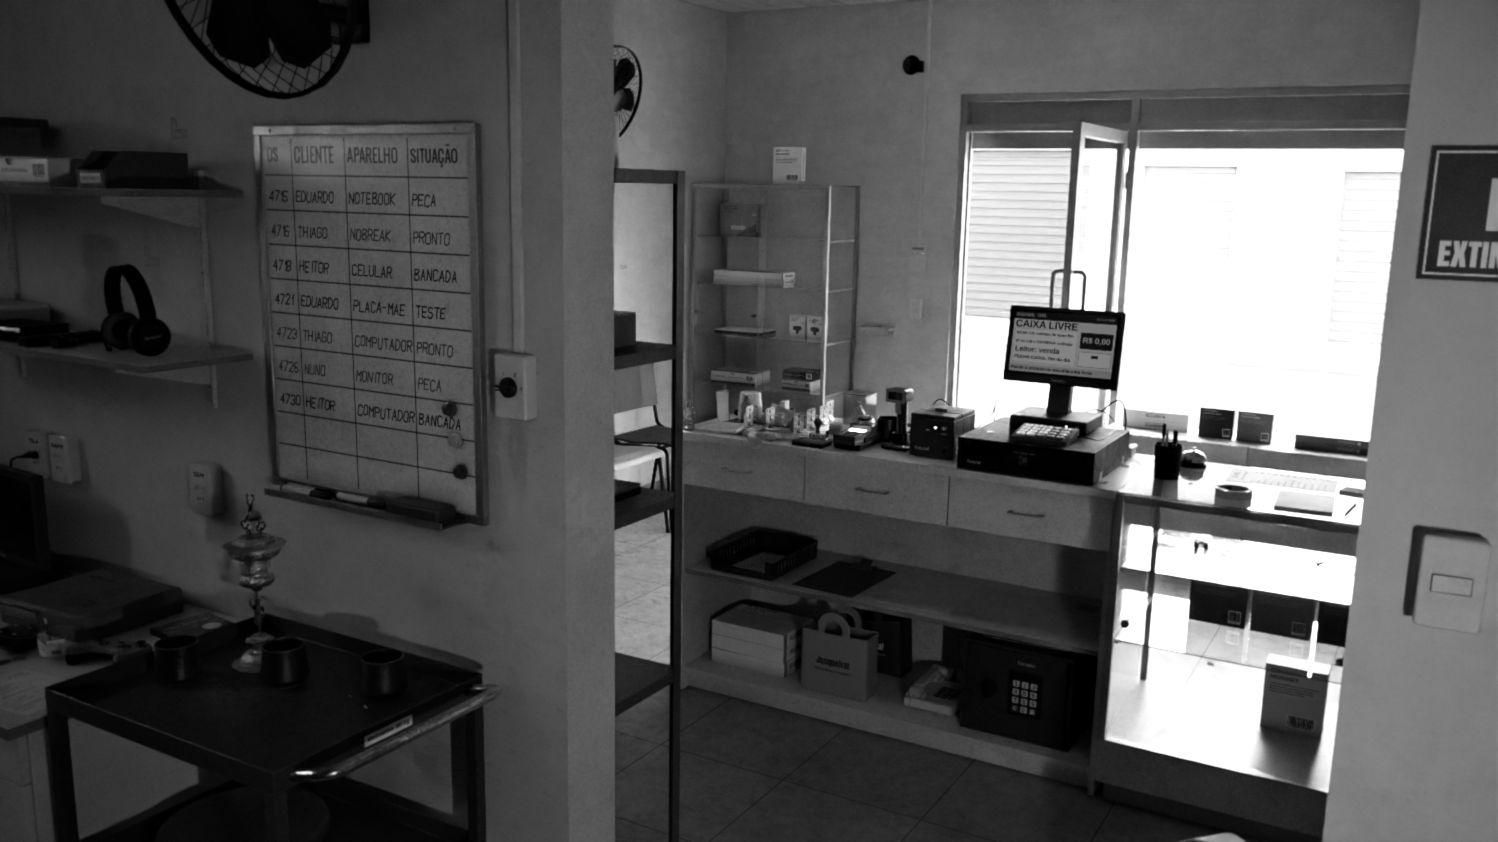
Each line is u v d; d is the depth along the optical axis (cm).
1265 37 586.4
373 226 236.4
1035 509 359.0
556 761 235.7
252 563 237.1
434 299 231.3
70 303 292.9
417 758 255.6
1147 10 611.3
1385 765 160.6
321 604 263.5
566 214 215.5
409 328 235.8
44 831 230.7
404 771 258.3
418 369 236.3
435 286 230.7
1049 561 411.8
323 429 252.6
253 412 265.0
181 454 280.1
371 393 243.8
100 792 239.8
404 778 258.6
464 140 221.6
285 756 204.7
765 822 346.7
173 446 281.2
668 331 713.7
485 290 226.3
